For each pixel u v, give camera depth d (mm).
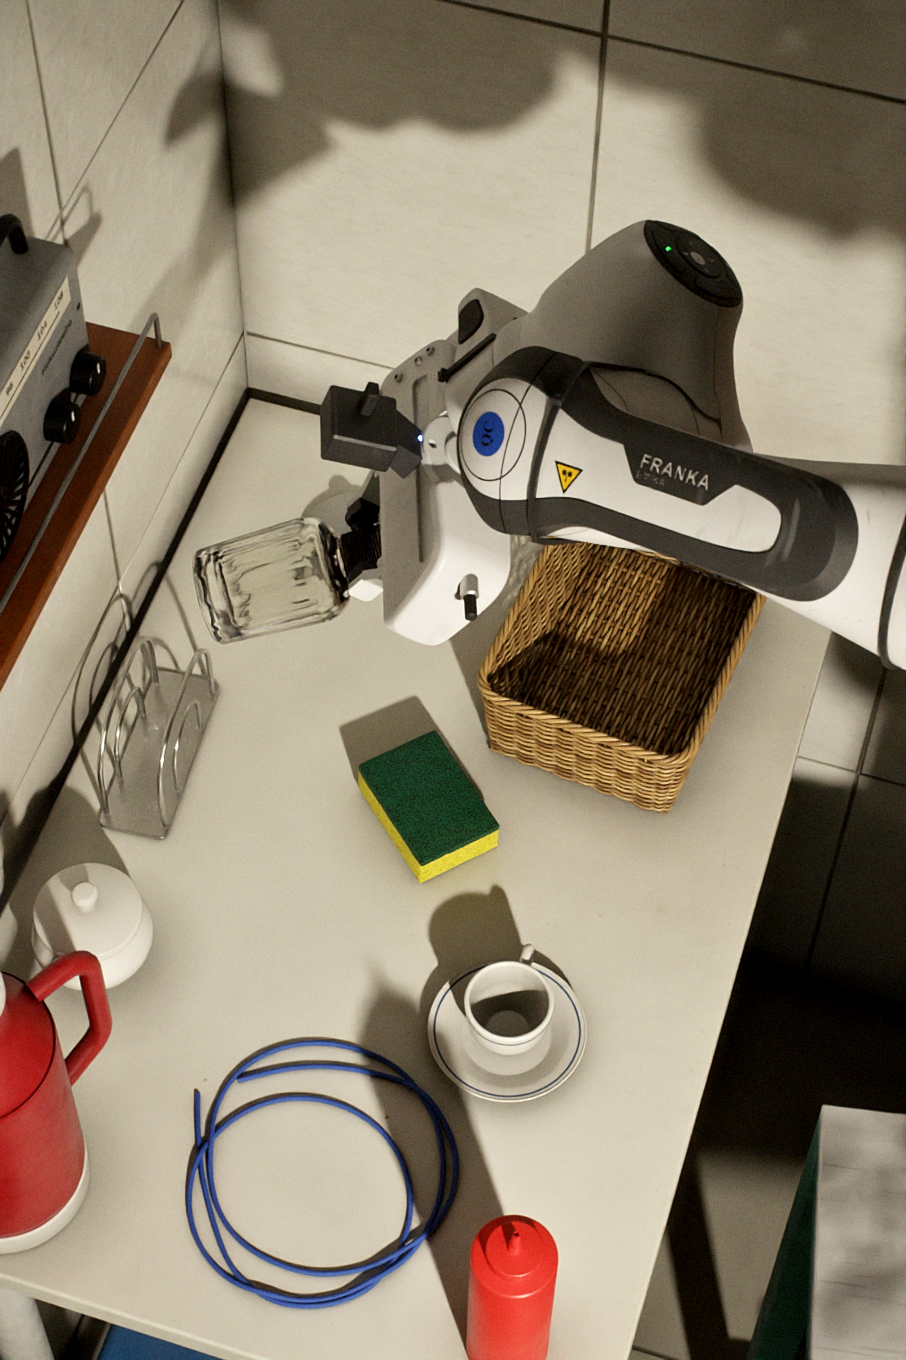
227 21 1866
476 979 1785
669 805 1923
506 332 1453
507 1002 1818
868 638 1224
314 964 1854
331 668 2009
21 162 1569
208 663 1952
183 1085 1796
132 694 1923
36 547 1482
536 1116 1785
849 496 1208
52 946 1783
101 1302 1702
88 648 1952
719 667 2008
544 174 1889
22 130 1557
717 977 1852
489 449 1316
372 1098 1792
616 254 1386
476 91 1844
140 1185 1751
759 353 1968
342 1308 1702
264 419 2161
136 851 1908
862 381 1956
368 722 1980
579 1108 1789
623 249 1383
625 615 2038
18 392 1428
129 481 1942
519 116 1851
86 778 1946
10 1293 1890
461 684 2002
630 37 1759
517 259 1970
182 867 1901
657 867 1906
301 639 2026
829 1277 1706
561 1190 1753
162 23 1752
